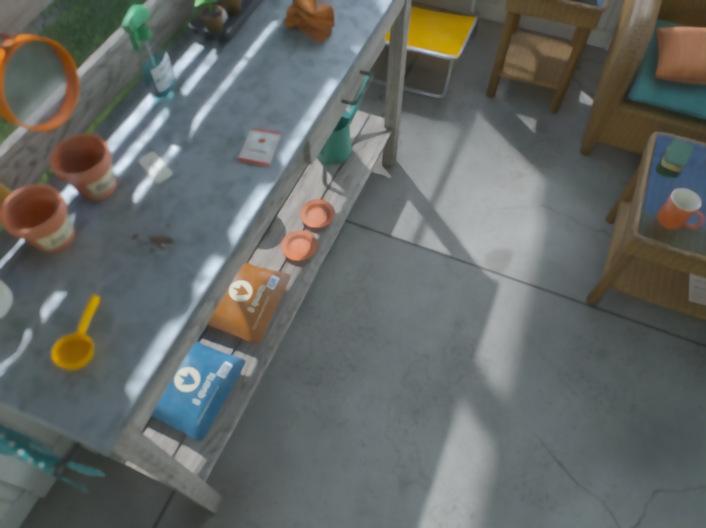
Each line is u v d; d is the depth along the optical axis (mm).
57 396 937
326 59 1376
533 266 2102
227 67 1365
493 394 1846
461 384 1866
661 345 1930
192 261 1073
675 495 1677
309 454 1753
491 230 2191
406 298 2038
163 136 1247
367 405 1832
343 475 1719
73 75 1099
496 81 2499
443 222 2214
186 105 1298
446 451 1753
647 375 1874
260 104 1296
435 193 2290
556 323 1978
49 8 2936
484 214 2232
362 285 2069
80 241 1101
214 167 1197
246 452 1759
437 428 1790
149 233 1109
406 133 2469
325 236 1920
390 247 2155
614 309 2004
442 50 2407
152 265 1070
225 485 1708
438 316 1998
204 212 1135
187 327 1021
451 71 2464
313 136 1317
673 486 1690
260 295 1704
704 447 1749
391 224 2212
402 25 1783
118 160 1211
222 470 1731
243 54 1390
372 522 1649
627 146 2239
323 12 1408
